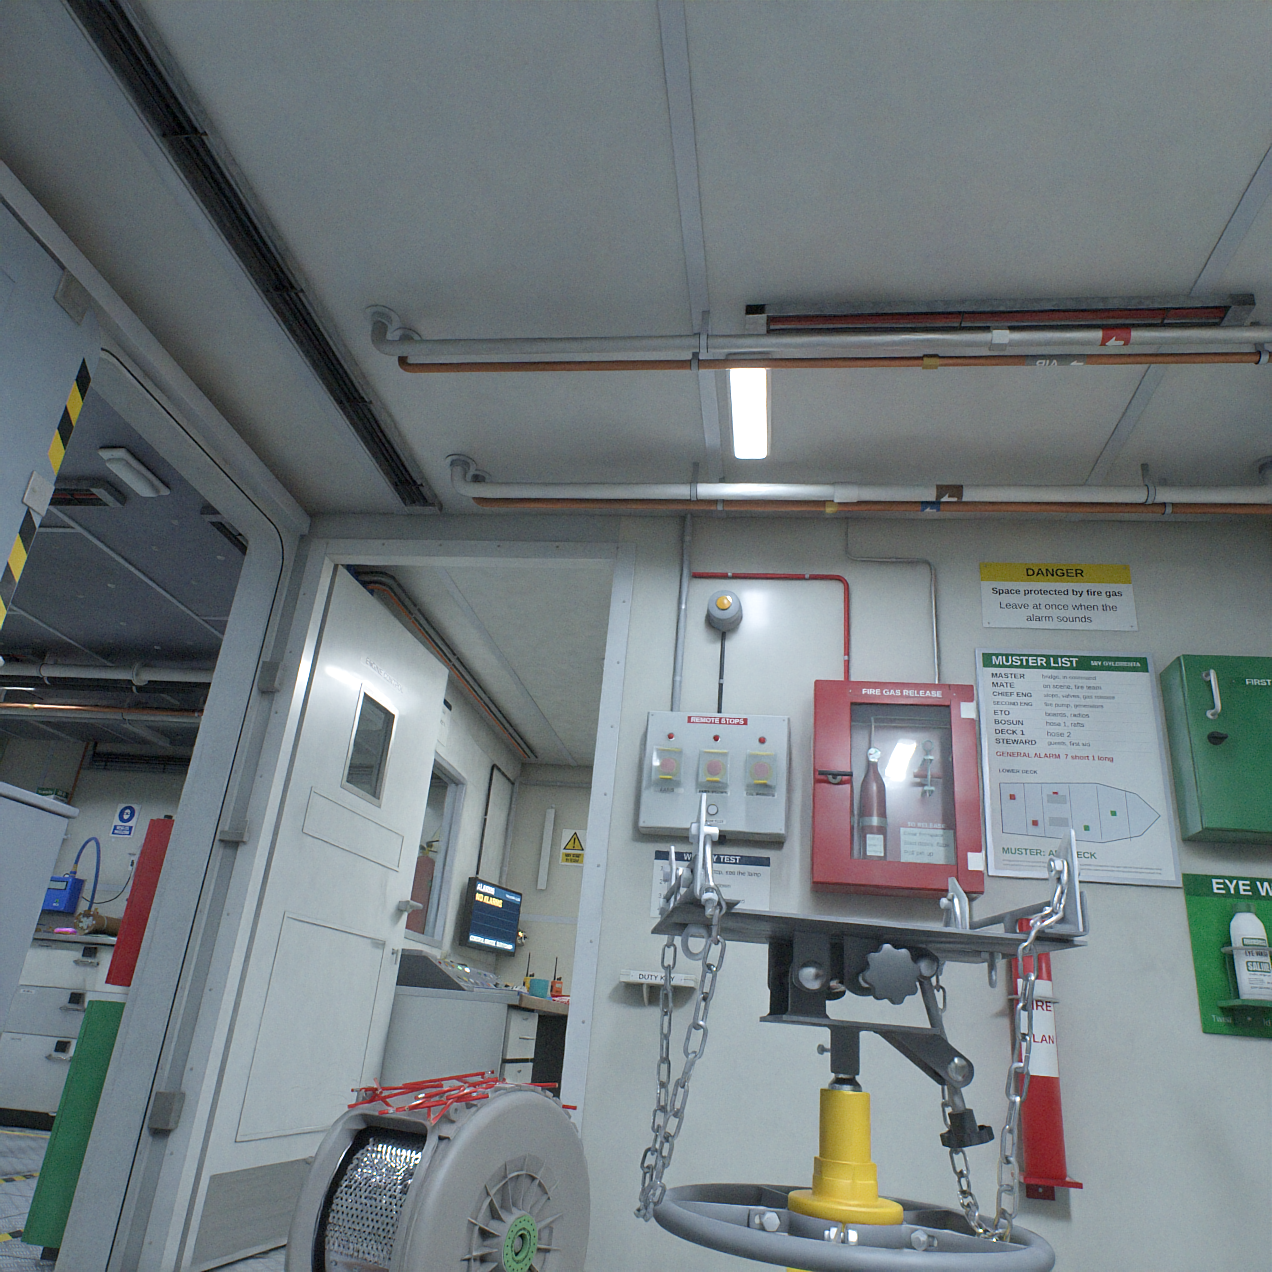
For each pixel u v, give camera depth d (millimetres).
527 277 2058
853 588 2774
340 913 3140
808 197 1807
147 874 2780
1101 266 1902
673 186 1809
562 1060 5093
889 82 1581
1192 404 2262
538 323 2189
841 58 1550
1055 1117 2118
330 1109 3079
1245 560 2664
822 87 1599
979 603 2709
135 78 1668
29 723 5897
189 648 4403
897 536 2821
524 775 5764
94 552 3526
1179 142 1639
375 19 1554
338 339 2275
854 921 837
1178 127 1613
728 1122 2279
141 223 2006
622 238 1936
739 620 2760
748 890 2478
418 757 3712
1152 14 1447
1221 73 1522
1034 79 1556
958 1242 805
